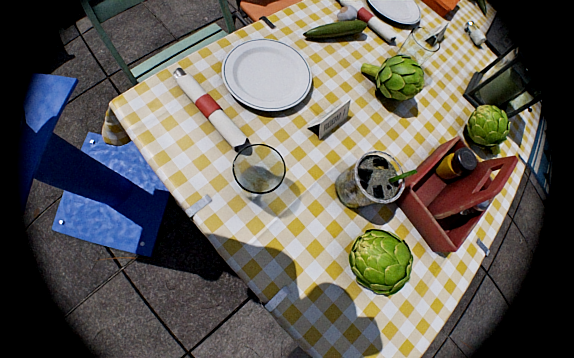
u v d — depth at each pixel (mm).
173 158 412
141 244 989
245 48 492
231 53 480
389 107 530
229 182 417
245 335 969
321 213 428
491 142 488
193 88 432
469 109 582
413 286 414
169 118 434
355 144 484
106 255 966
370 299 396
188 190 400
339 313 380
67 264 918
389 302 399
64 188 686
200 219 389
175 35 1378
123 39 1312
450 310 409
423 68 595
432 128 535
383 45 593
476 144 532
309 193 436
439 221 456
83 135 1104
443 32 631
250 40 498
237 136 418
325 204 434
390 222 445
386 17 635
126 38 1317
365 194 346
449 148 451
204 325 954
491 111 472
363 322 381
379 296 399
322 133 464
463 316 1146
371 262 331
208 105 426
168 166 406
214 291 1004
